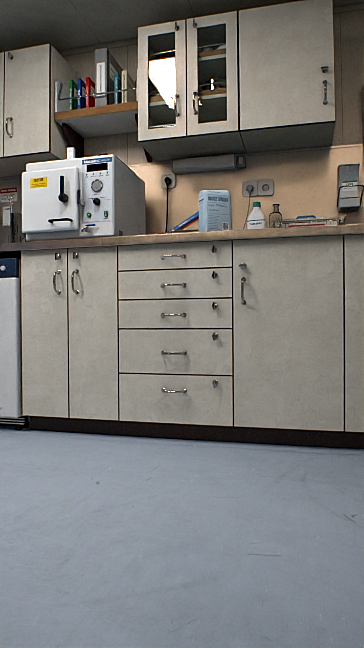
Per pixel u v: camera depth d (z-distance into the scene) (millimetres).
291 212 2482
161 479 1566
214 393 1996
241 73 2227
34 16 2482
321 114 2136
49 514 1281
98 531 1176
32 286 2213
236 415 1973
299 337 1906
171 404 2044
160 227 2666
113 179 2117
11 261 2216
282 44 2178
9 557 1042
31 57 2514
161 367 2054
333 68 2121
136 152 2703
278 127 2198
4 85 2557
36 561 1025
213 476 1592
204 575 967
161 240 2022
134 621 816
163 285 2007
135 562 1022
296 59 2162
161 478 1576
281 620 815
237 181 2554
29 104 2518
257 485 1501
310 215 2298
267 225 2515
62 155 2627
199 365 2012
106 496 1415
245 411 1963
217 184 2582
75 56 2798
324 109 2133
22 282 2226
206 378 2004
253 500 1375
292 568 990
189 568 996
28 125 2519
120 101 2512
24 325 2225
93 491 1457
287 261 1916
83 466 1710
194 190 2615
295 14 2161
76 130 2669
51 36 2667
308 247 1895
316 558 1031
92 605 864
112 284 2110
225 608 853
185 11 2460
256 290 1949
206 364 2004
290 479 1553
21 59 2529
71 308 2162
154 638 771
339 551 1060
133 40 2698
